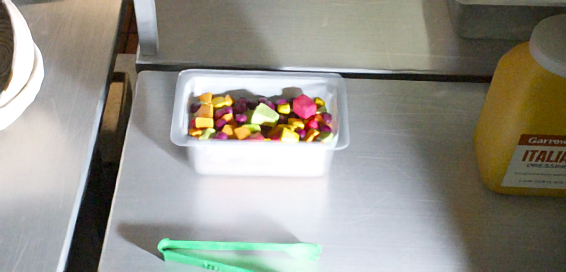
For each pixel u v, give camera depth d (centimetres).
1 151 126.3
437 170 127.2
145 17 135.7
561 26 110.5
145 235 116.7
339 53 144.9
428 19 152.2
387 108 136.0
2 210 118.8
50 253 114.1
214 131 121.9
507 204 123.3
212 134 121.6
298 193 122.9
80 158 125.9
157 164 125.7
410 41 147.8
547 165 117.3
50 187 121.9
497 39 149.0
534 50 108.7
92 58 141.3
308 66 142.3
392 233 118.7
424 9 154.2
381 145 130.3
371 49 146.0
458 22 146.3
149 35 138.7
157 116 132.6
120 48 275.4
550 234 119.9
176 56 142.6
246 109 126.1
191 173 124.8
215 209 120.3
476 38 148.3
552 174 118.8
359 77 143.6
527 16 143.6
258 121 123.2
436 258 116.1
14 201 119.9
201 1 153.2
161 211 119.6
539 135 112.4
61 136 128.8
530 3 140.1
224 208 120.5
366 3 154.8
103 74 138.7
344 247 116.6
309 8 153.1
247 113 125.3
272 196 122.4
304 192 123.1
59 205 119.7
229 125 122.7
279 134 122.4
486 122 122.9
